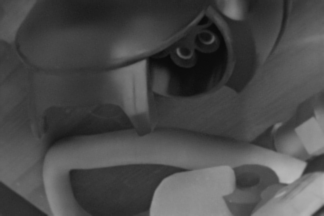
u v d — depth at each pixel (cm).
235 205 13.0
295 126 31.2
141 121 18.1
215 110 34.1
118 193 40.4
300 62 31.0
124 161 33.6
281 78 31.8
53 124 37.4
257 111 33.6
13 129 38.4
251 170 13.7
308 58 30.7
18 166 40.6
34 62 18.9
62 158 36.3
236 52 25.0
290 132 31.8
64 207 39.7
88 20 18.6
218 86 26.1
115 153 33.6
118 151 33.5
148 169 38.3
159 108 34.8
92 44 18.2
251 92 32.8
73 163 36.0
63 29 18.7
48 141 38.4
